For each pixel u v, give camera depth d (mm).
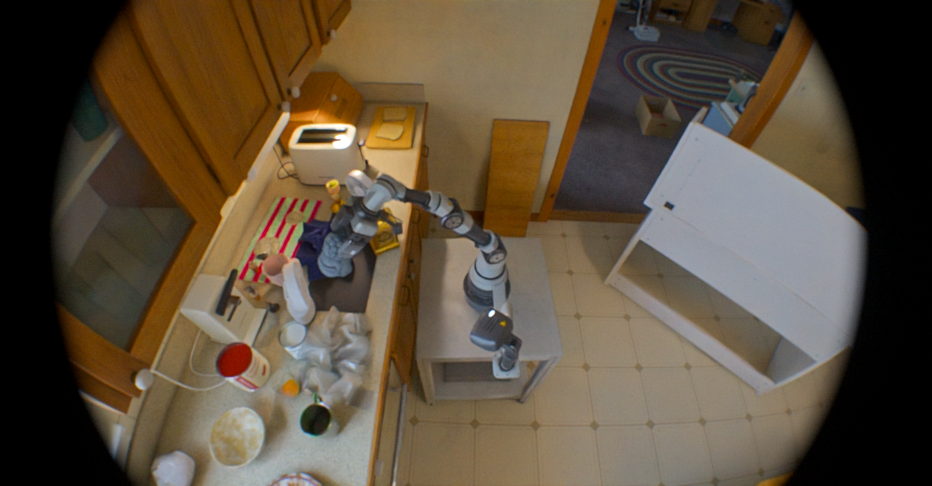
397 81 1729
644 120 3179
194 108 595
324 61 1649
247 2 712
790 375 1562
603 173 2856
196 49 581
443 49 1593
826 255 1163
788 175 1140
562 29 1494
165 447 826
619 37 4554
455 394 1681
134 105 460
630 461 1614
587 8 1414
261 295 1121
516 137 1919
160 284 545
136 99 462
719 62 4293
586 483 1560
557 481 1568
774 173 1175
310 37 1059
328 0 1161
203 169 662
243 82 740
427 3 1433
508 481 1569
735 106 2136
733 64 4299
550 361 1242
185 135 604
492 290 1198
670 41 4597
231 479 799
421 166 1801
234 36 687
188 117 582
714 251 1535
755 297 1496
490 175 2094
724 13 5103
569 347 1972
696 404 1772
